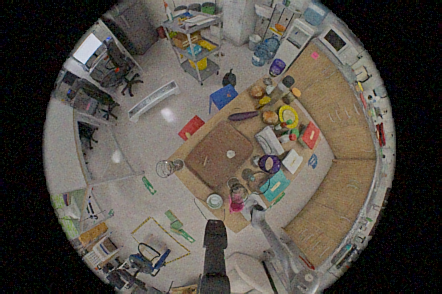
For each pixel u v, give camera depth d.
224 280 0.115
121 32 0.689
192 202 1.241
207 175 0.534
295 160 0.493
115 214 1.212
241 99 0.566
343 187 0.762
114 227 1.186
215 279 0.118
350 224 0.383
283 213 1.216
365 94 0.380
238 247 1.181
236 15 0.812
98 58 0.638
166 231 1.205
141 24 0.823
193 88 1.350
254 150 0.545
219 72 1.368
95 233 0.800
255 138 0.546
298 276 0.082
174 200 1.243
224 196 0.529
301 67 0.845
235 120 0.524
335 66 0.478
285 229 1.139
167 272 1.115
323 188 1.075
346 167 0.880
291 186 1.244
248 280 0.662
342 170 0.927
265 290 0.503
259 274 0.766
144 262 0.641
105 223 1.185
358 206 0.414
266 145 0.486
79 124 0.826
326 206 0.834
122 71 0.931
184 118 1.319
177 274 1.116
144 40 1.166
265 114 0.517
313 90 0.935
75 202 0.379
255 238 1.191
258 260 1.080
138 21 0.723
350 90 0.482
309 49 0.584
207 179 0.532
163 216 1.224
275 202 1.231
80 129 0.864
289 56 0.960
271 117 0.500
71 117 0.433
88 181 0.444
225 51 1.405
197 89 1.348
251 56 1.396
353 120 0.623
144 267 0.617
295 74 0.993
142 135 1.308
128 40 0.931
